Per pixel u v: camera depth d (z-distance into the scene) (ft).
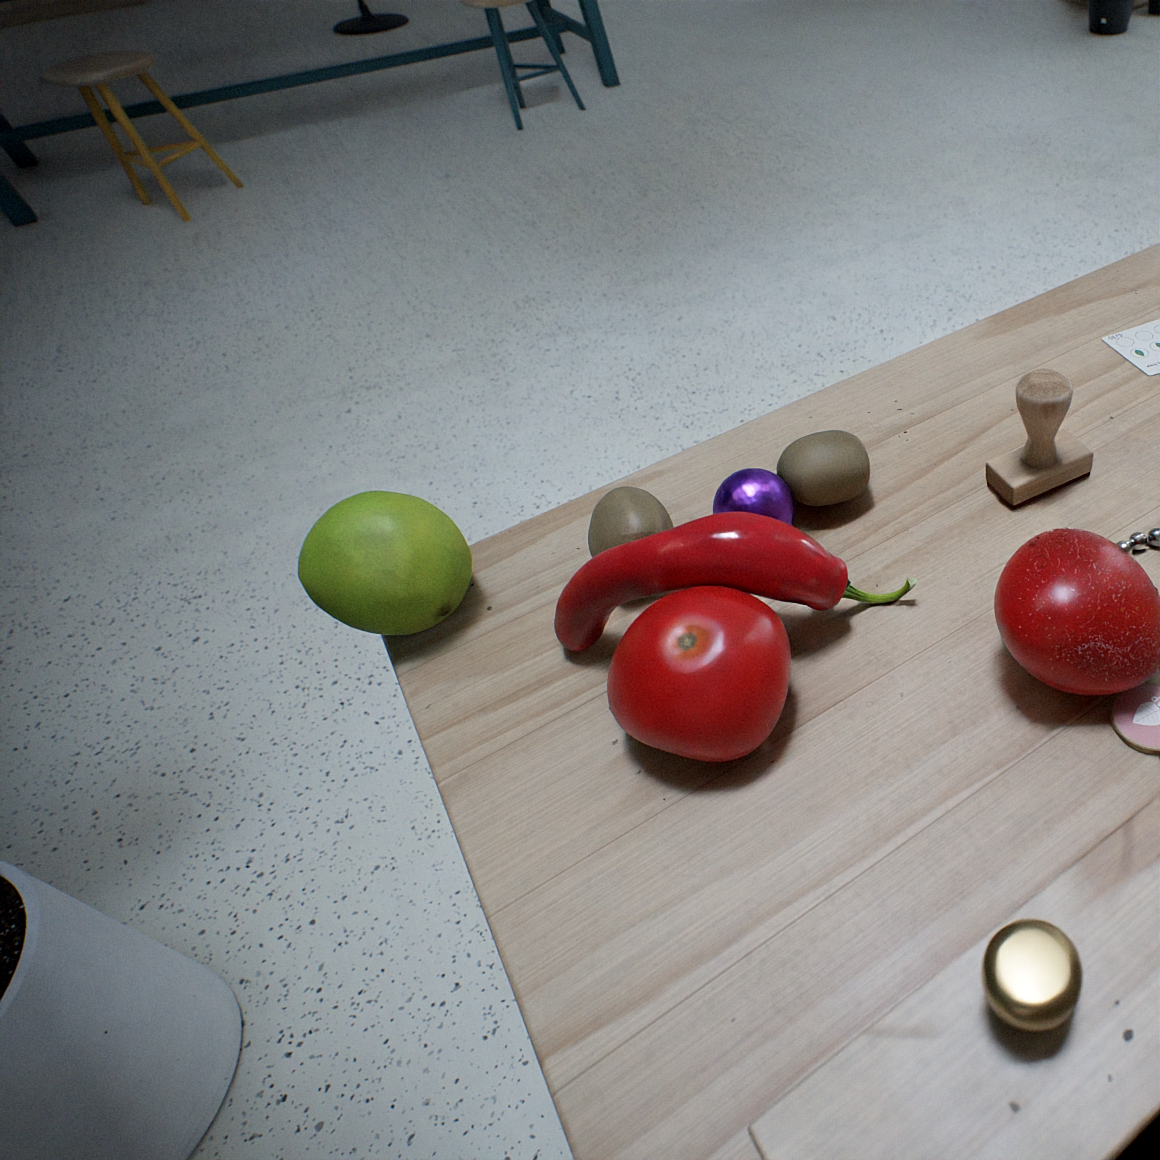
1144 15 14.323
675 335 7.645
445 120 12.190
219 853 4.288
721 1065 0.914
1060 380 1.399
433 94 13.081
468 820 1.134
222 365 7.654
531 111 12.304
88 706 4.991
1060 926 0.676
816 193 9.727
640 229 9.276
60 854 4.333
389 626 1.280
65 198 10.641
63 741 4.824
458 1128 3.396
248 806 4.468
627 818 1.125
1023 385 1.408
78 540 6.043
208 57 15.077
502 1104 3.446
